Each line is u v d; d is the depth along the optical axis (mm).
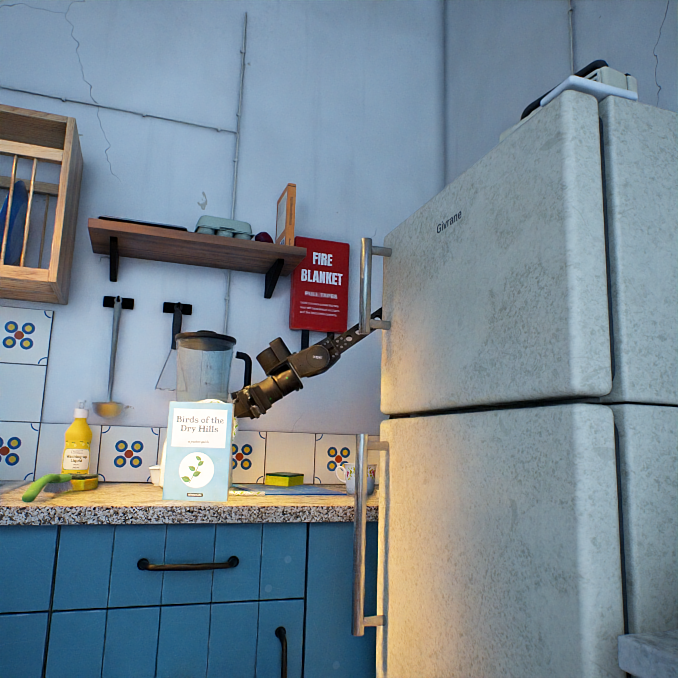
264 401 1305
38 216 1635
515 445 724
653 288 685
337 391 1835
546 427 672
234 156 1846
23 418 1539
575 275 655
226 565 1060
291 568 1136
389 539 1046
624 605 620
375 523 1203
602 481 621
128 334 1663
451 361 891
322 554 1159
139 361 1661
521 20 1711
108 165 1718
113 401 1623
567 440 638
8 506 967
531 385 704
